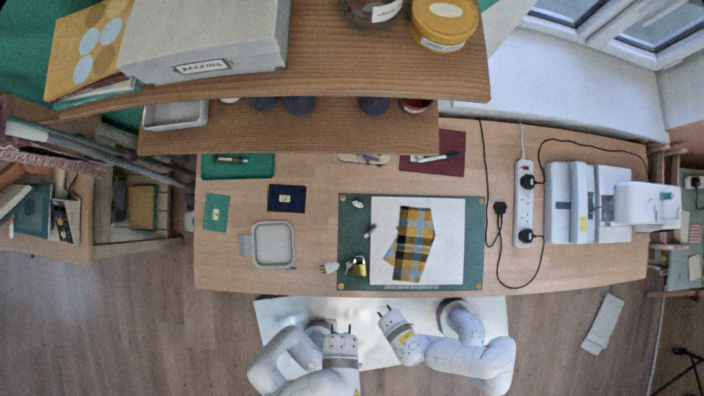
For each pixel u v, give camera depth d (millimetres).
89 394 1827
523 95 938
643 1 590
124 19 365
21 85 638
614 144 1125
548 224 1071
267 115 723
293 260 1099
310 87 421
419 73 422
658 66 869
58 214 905
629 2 627
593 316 1852
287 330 983
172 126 683
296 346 984
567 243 1049
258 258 1110
